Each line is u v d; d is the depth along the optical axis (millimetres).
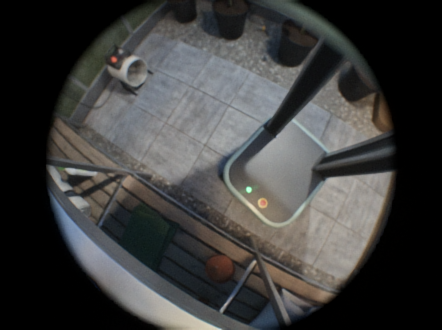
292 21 988
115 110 1218
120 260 253
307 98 475
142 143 1160
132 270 249
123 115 1206
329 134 1098
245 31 1275
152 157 1140
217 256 731
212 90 1195
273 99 1160
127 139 1172
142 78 1149
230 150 1117
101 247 251
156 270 723
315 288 682
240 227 1037
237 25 1102
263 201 792
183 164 1120
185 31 1308
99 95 1248
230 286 710
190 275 727
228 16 1002
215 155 1118
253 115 1148
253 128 1133
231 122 1149
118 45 1302
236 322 249
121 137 1177
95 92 1197
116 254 260
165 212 780
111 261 241
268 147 842
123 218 785
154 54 1282
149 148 1155
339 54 292
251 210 803
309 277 958
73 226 253
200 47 1268
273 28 1269
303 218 1022
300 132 846
